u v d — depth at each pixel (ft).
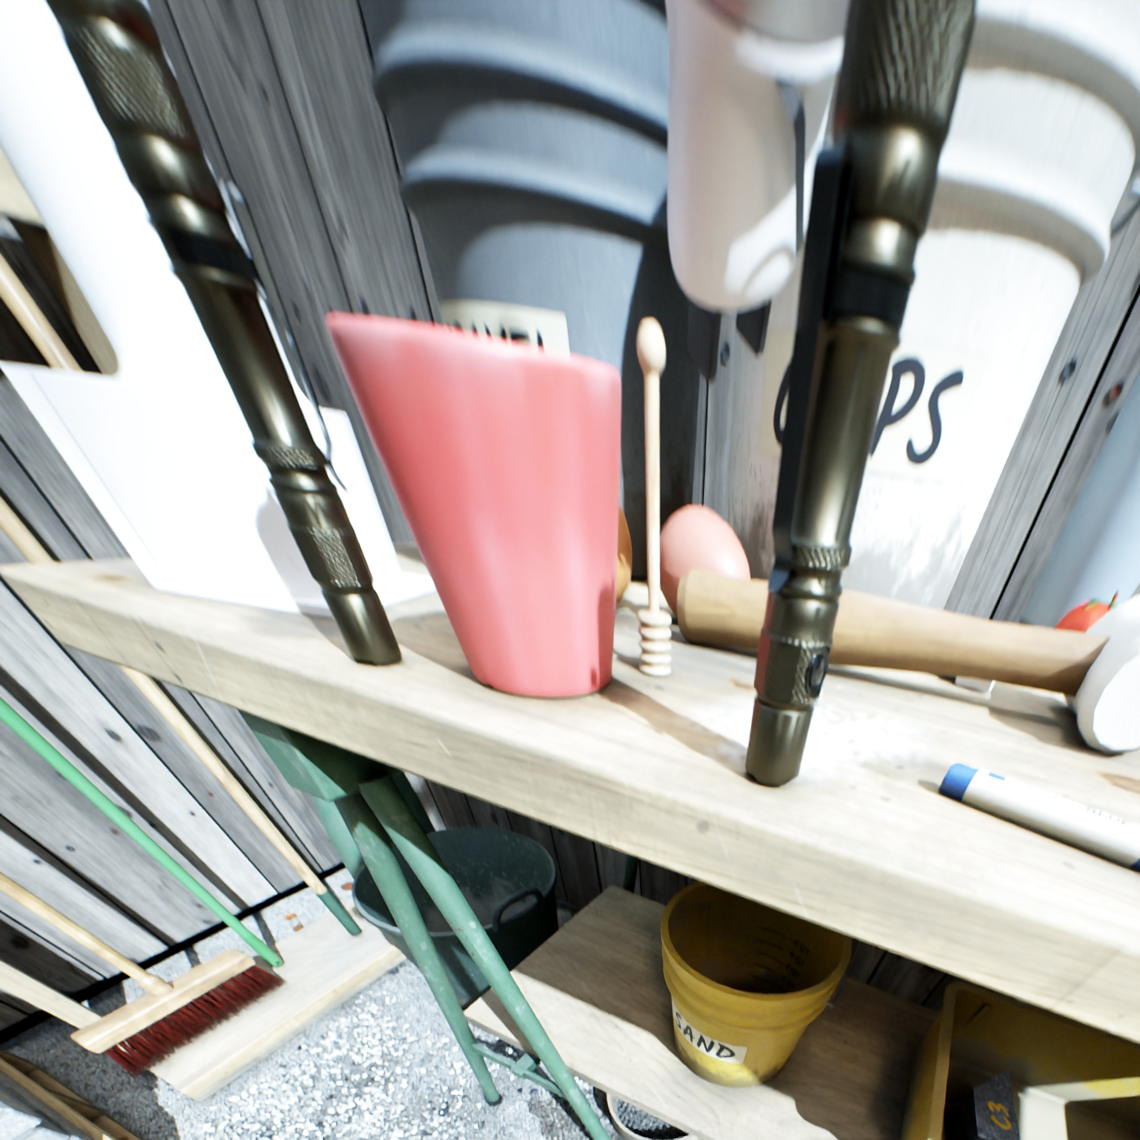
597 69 0.810
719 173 0.539
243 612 0.847
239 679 0.791
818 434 0.368
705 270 0.605
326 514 0.605
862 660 0.920
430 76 0.824
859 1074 2.343
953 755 0.745
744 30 0.458
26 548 2.023
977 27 0.593
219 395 0.722
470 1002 3.394
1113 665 0.732
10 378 0.709
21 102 0.551
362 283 1.810
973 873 0.518
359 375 0.471
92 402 0.698
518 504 0.529
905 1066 2.404
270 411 0.535
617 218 0.926
